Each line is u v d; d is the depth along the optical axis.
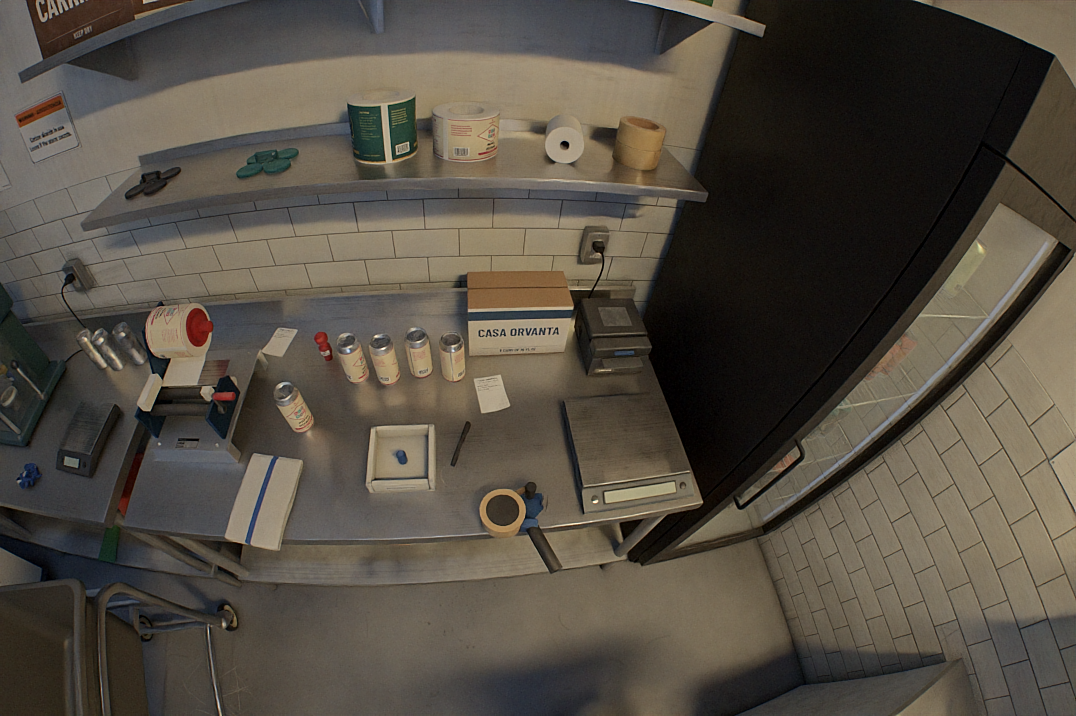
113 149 0.681
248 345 1.140
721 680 1.364
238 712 1.003
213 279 1.087
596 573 1.662
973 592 0.721
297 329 1.213
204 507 0.787
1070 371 0.522
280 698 1.097
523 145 0.895
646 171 0.880
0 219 0.610
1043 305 0.593
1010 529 0.651
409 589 1.512
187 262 1.014
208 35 0.593
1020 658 0.501
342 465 0.940
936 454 0.935
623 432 1.065
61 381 0.885
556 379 1.214
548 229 1.213
